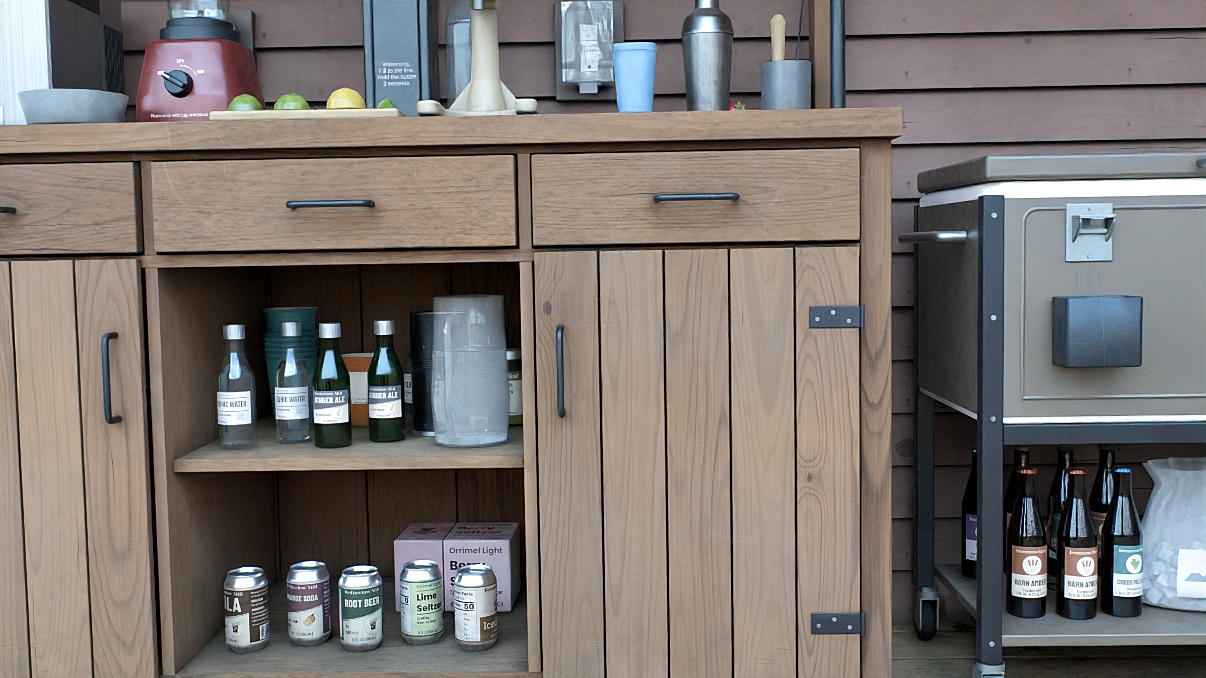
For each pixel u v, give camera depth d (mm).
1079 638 1796
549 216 1682
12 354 1713
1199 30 2237
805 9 2244
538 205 1682
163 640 1756
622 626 1720
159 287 1725
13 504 1728
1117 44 2239
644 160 1674
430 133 1673
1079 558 1853
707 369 1692
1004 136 2246
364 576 1840
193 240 1696
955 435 2293
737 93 2265
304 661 1810
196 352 1868
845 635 1714
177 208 1693
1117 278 1751
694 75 2056
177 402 1787
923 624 2175
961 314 1874
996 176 1745
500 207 1683
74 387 1714
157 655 1753
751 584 1712
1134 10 2228
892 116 1657
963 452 2290
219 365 1972
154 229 1696
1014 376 1764
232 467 1766
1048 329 1758
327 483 2263
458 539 2039
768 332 1687
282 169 1686
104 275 1702
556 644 1724
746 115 1661
